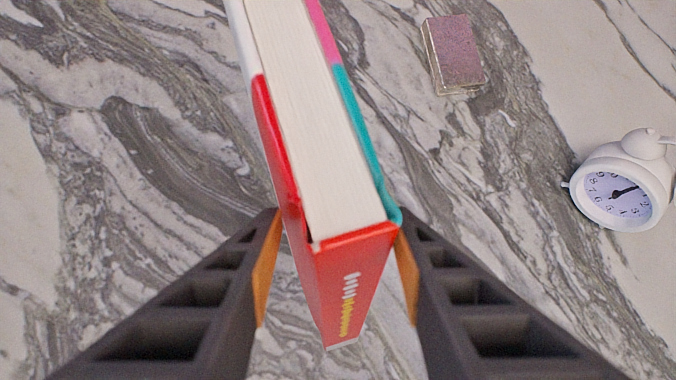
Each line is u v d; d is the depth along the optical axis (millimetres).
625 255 454
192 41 427
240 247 98
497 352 73
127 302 374
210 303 86
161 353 72
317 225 105
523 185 452
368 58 453
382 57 455
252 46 127
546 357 67
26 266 367
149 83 413
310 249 99
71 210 381
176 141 406
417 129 446
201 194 401
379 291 408
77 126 395
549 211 450
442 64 436
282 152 111
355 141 116
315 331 393
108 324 368
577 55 493
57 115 394
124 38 418
